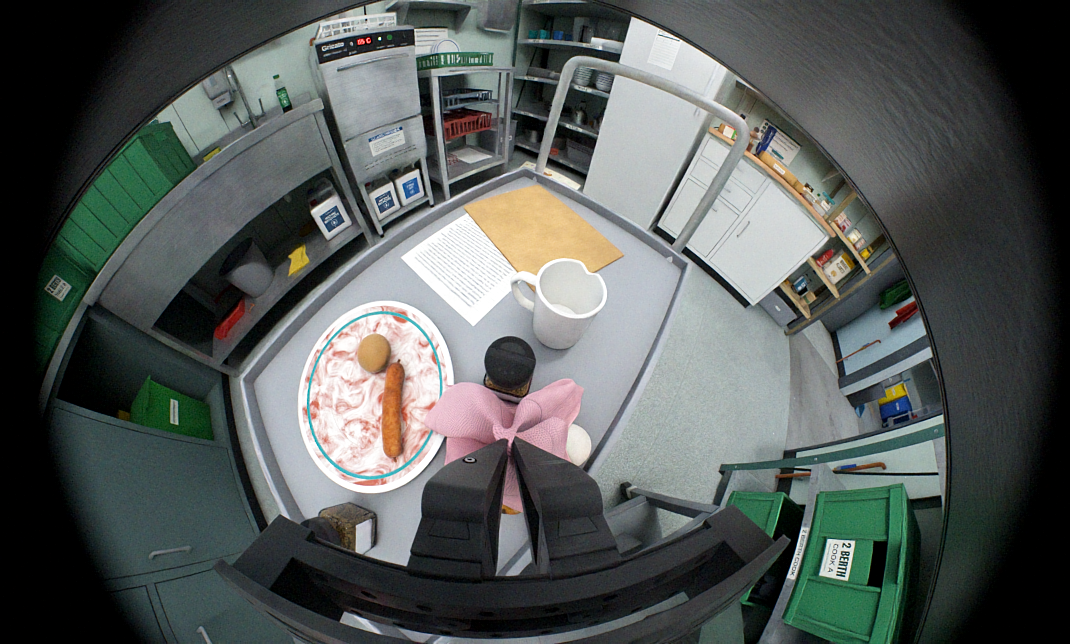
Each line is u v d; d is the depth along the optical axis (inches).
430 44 29.05
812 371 47.63
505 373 7.54
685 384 38.74
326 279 37.37
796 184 30.10
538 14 37.32
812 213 25.72
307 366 7.94
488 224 16.20
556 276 11.20
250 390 6.15
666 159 41.75
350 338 9.86
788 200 29.16
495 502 3.10
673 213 53.42
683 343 43.62
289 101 14.61
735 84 29.53
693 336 45.06
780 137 30.36
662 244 17.38
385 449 6.97
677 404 36.43
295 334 9.23
